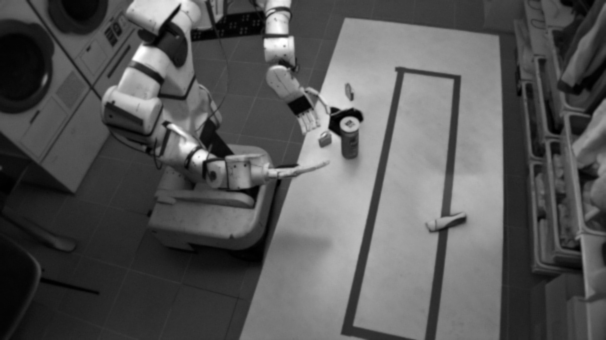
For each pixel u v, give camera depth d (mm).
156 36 962
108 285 1984
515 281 1811
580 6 1816
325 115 1570
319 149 1481
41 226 2220
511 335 1680
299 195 1381
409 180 1374
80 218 2227
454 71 1644
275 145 2390
